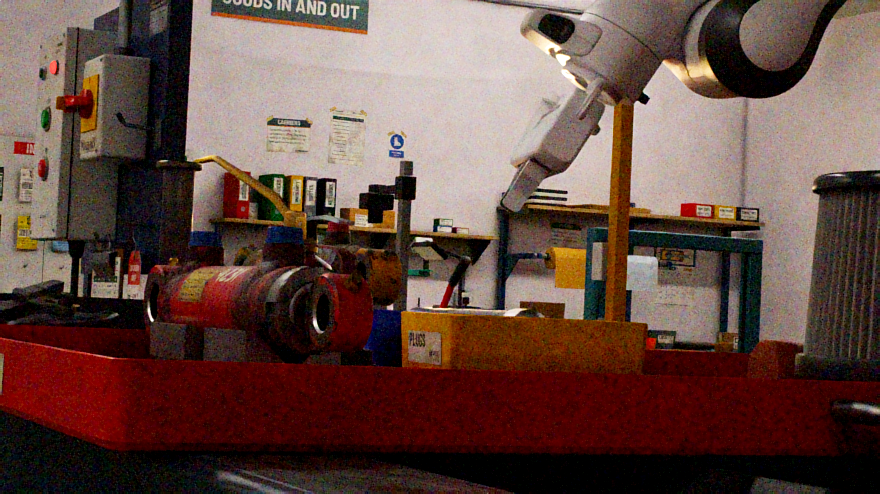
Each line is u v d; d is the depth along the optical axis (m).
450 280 5.712
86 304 2.169
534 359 1.137
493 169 9.494
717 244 7.279
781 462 1.528
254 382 0.731
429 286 9.317
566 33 1.556
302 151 9.007
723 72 1.496
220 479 0.654
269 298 0.936
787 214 9.820
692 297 10.049
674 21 1.564
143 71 2.441
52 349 0.802
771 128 10.002
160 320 1.136
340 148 9.100
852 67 9.377
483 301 9.457
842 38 9.468
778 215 9.895
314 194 8.797
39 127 2.666
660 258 9.957
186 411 0.718
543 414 0.791
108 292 2.475
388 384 0.758
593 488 1.975
